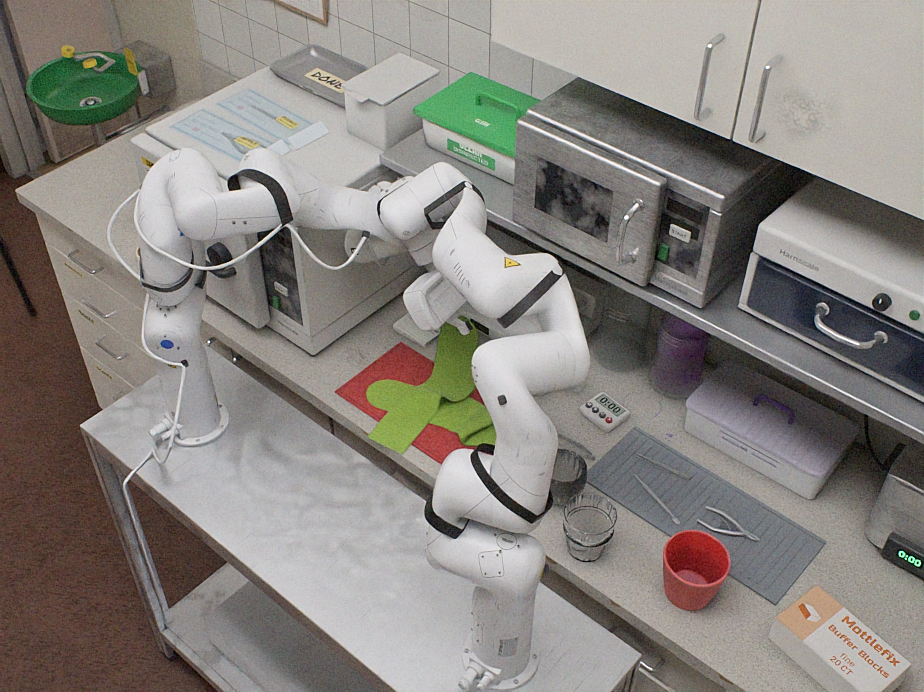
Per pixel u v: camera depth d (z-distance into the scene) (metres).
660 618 1.764
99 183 2.640
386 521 1.967
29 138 4.179
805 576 1.820
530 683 1.736
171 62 2.986
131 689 2.663
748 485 1.960
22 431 3.273
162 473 2.050
